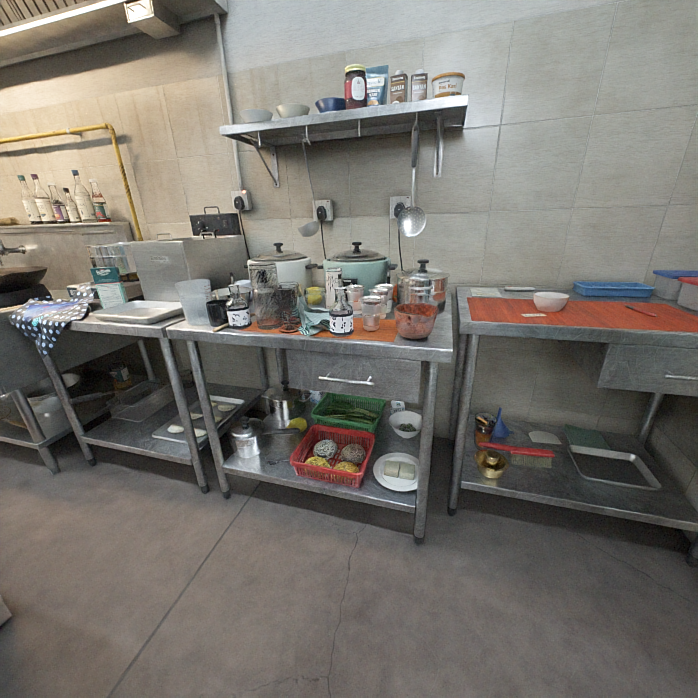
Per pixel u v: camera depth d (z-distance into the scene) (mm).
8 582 1124
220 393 1925
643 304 1082
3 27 1441
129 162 1694
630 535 1217
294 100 1367
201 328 1085
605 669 863
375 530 1269
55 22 1371
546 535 1228
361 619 988
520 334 939
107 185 1785
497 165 1253
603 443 1382
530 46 1102
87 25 1399
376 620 985
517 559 1146
